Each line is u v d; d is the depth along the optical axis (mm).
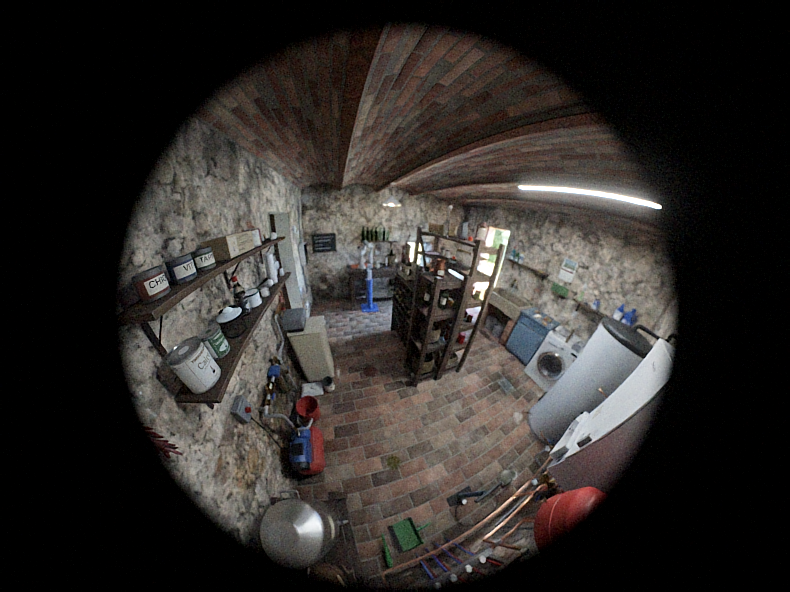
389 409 1730
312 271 3475
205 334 435
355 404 1744
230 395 613
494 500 832
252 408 783
